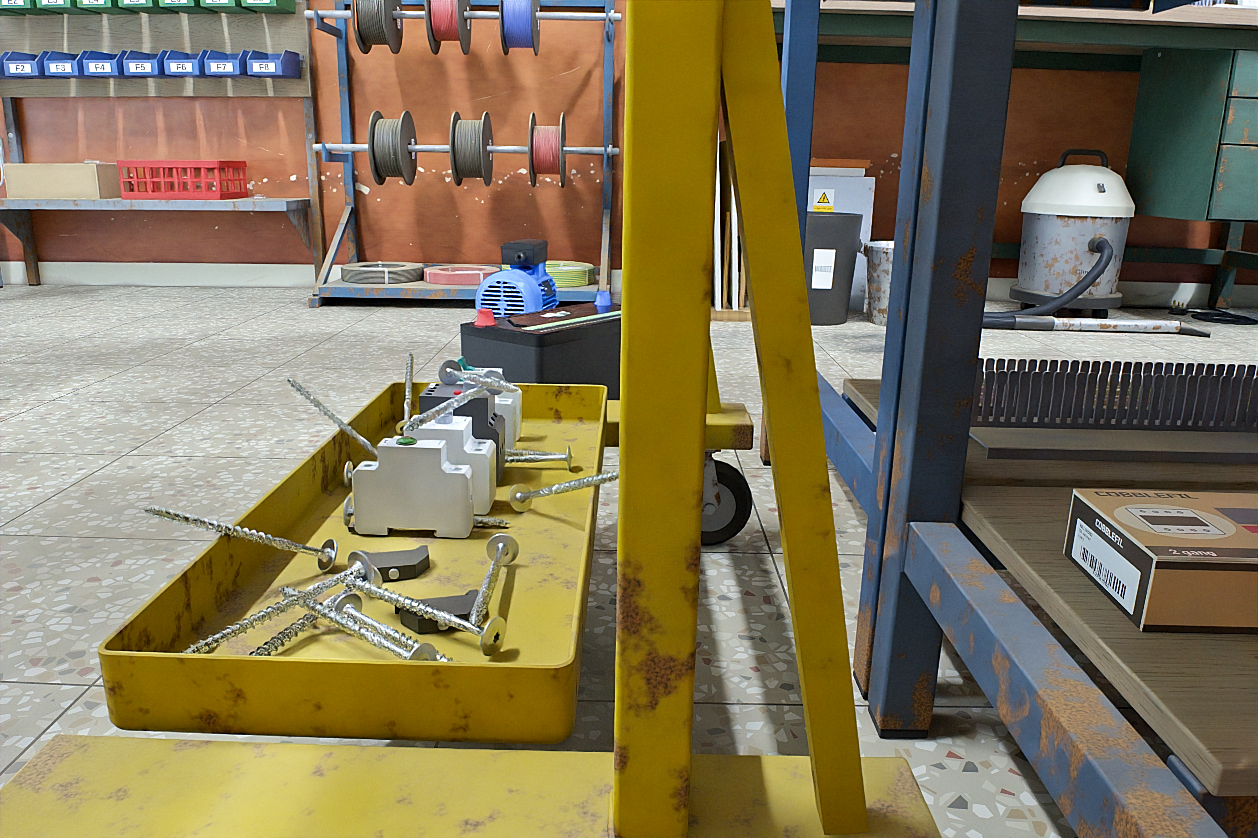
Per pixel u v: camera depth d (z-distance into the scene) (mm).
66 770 391
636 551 325
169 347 2074
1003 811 607
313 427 1466
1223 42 2249
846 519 1120
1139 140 2707
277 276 3075
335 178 2992
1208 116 2369
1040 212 2649
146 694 418
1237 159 2323
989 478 686
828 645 341
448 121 2939
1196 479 686
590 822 370
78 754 402
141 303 2709
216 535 1036
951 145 566
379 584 556
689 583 328
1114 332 2511
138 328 2304
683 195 291
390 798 381
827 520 327
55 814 364
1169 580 443
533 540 652
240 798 378
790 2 1146
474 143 2654
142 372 1825
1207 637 448
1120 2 1161
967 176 571
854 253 2487
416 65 2893
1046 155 2947
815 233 2426
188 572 503
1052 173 2660
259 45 2836
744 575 961
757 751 669
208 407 1574
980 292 591
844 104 2912
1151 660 426
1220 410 788
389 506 644
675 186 290
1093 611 474
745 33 283
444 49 2879
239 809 372
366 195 3006
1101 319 2497
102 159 2980
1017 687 451
